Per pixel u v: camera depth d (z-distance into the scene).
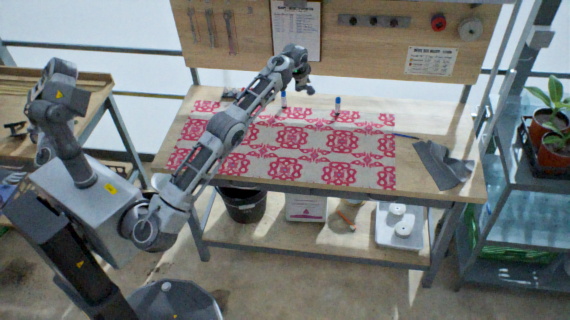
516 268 2.315
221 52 2.086
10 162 2.104
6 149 2.040
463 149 1.900
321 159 1.886
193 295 2.147
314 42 1.953
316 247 2.320
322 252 2.300
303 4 1.827
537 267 2.315
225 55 2.095
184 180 1.245
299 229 2.402
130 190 1.268
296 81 1.476
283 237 2.370
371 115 2.069
